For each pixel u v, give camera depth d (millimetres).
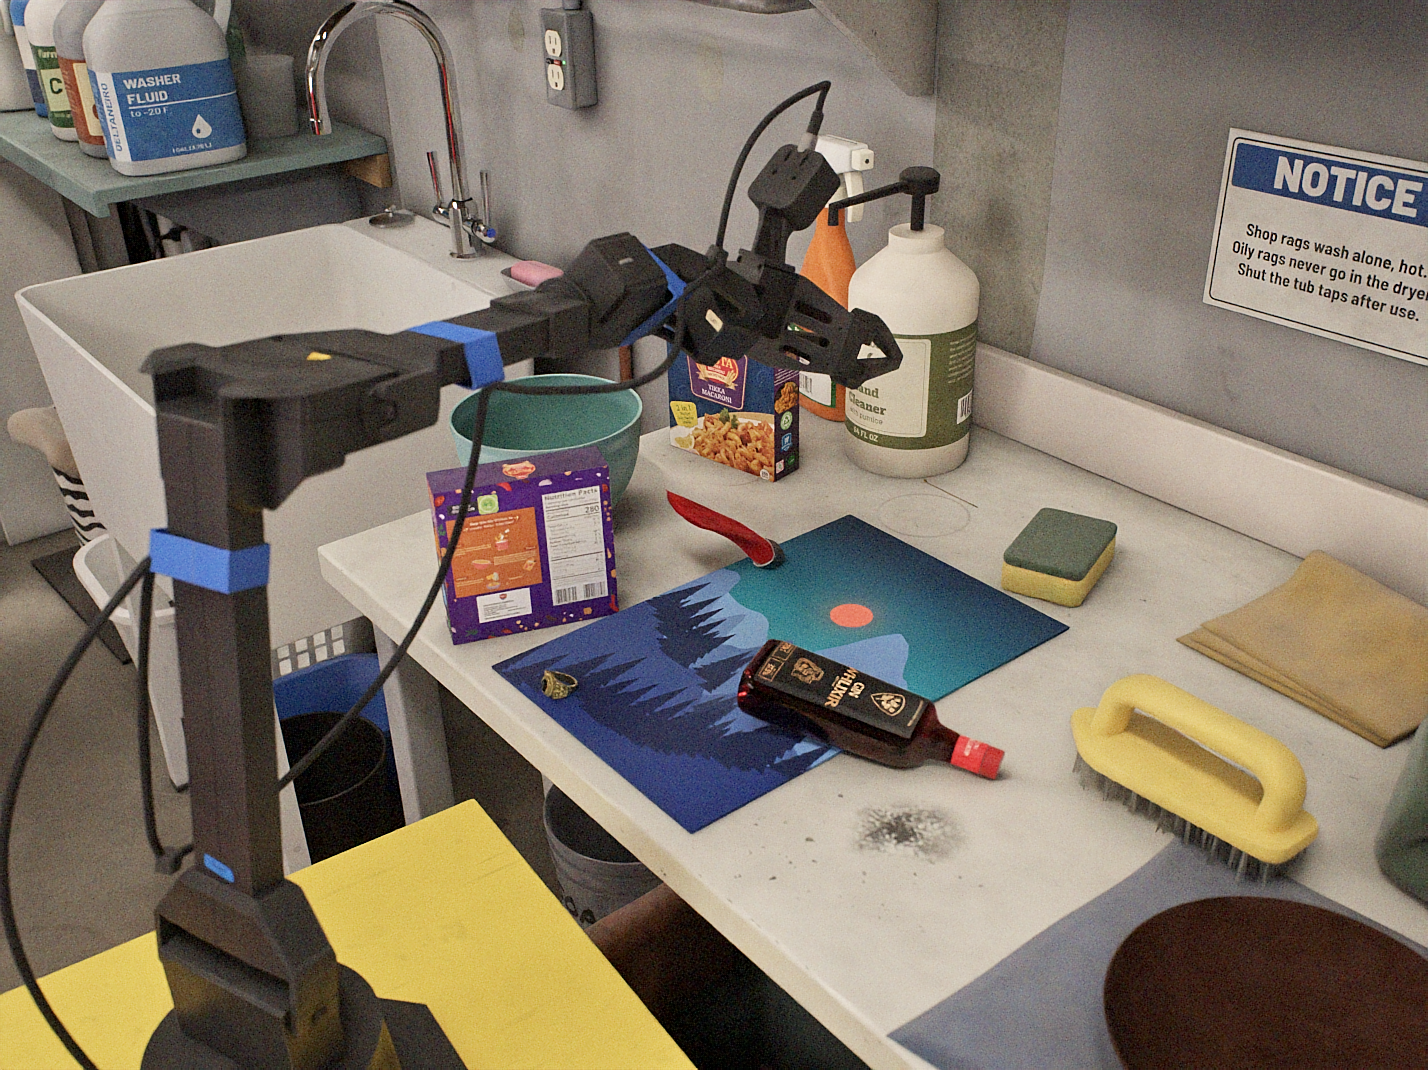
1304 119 1048
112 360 2048
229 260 2107
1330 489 1110
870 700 927
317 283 2203
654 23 1613
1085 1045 727
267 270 2147
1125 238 1204
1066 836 867
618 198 1784
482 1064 838
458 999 882
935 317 1219
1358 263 1048
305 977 691
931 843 864
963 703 989
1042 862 847
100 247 3113
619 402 1232
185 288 2080
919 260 1224
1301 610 1065
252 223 2299
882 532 1202
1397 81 988
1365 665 1001
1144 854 852
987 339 1364
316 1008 704
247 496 620
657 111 1662
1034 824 877
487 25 1896
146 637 661
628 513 1249
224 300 2121
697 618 1089
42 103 2400
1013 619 1078
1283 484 1142
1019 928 801
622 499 1273
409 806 1334
